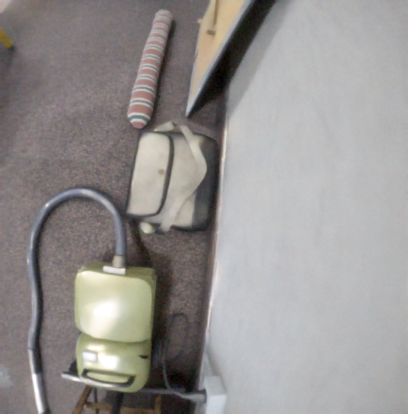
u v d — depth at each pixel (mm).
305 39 194
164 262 626
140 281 445
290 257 221
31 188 587
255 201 350
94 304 407
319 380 122
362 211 126
